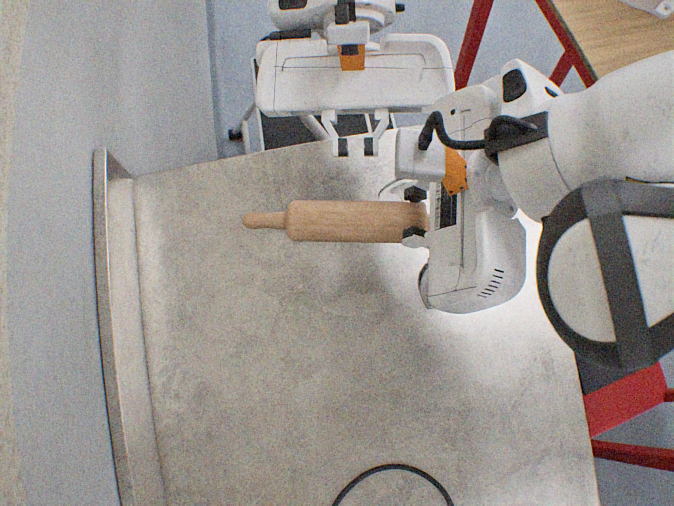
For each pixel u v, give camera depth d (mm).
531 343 680
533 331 684
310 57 528
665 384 1367
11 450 381
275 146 1245
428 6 1881
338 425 663
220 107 1785
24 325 446
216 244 728
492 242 403
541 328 684
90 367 568
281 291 709
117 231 666
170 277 718
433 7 1880
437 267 449
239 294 710
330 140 761
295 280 712
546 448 644
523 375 670
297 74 528
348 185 743
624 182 246
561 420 653
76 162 616
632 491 1429
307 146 760
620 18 767
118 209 680
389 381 675
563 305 260
